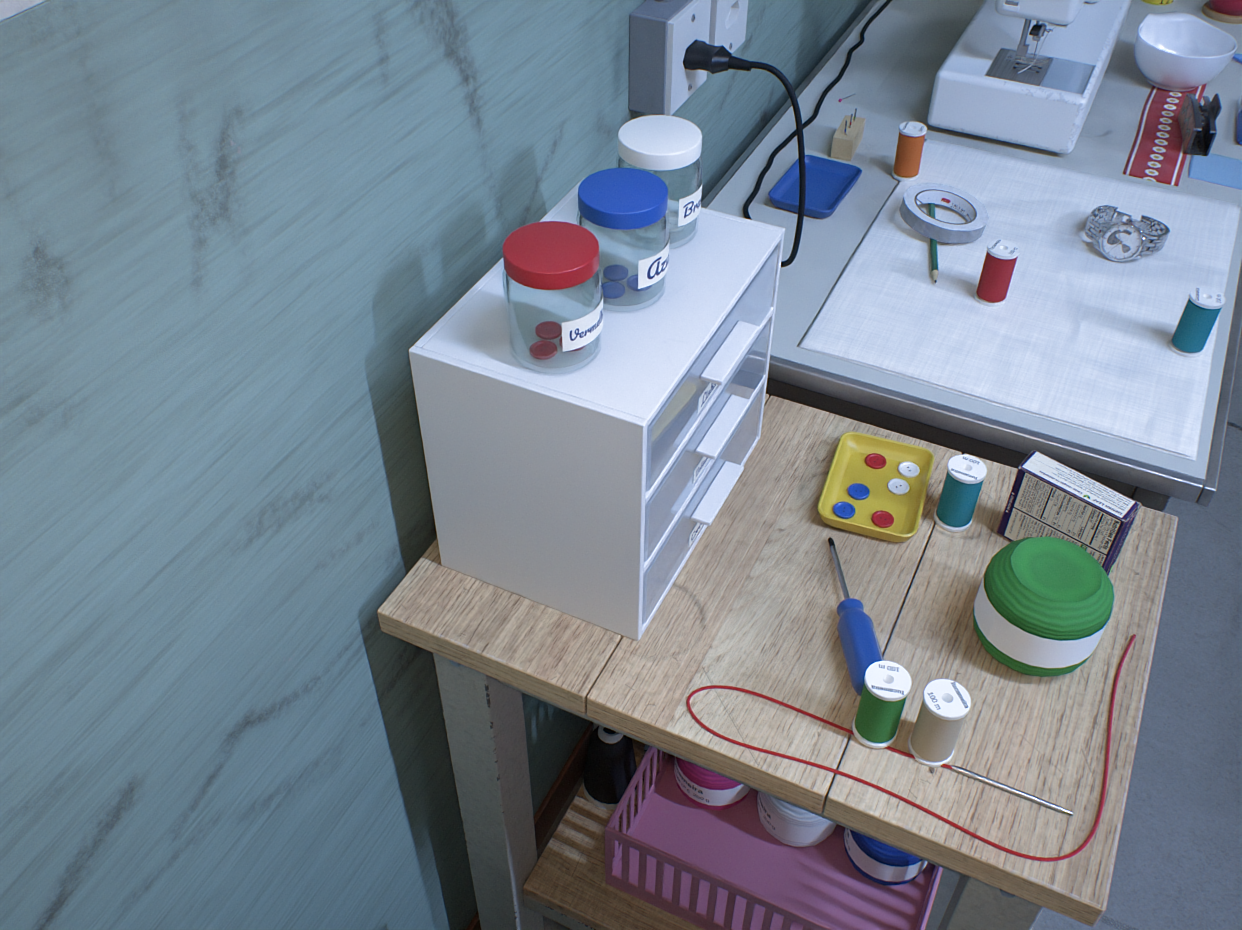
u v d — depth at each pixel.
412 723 1.030
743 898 1.150
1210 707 1.657
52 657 0.595
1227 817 1.529
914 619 0.852
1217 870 1.474
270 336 0.677
